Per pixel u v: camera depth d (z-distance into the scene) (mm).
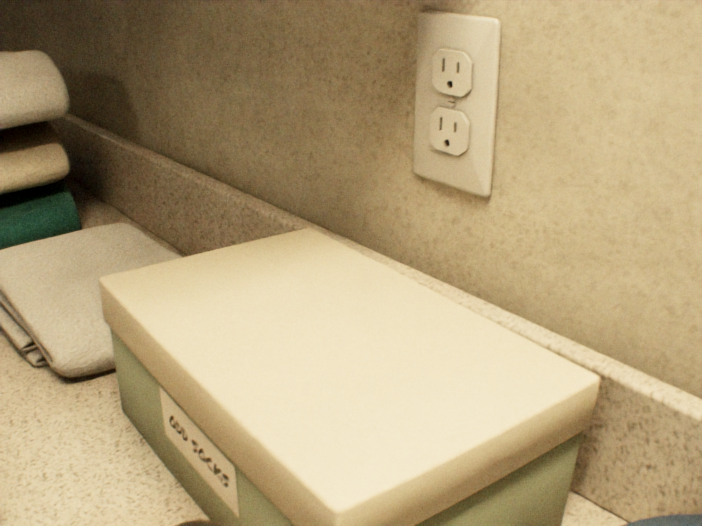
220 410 349
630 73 382
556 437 361
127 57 872
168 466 452
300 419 337
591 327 442
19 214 758
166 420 430
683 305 388
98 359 544
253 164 699
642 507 395
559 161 434
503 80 452
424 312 438
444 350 397
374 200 575
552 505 391
